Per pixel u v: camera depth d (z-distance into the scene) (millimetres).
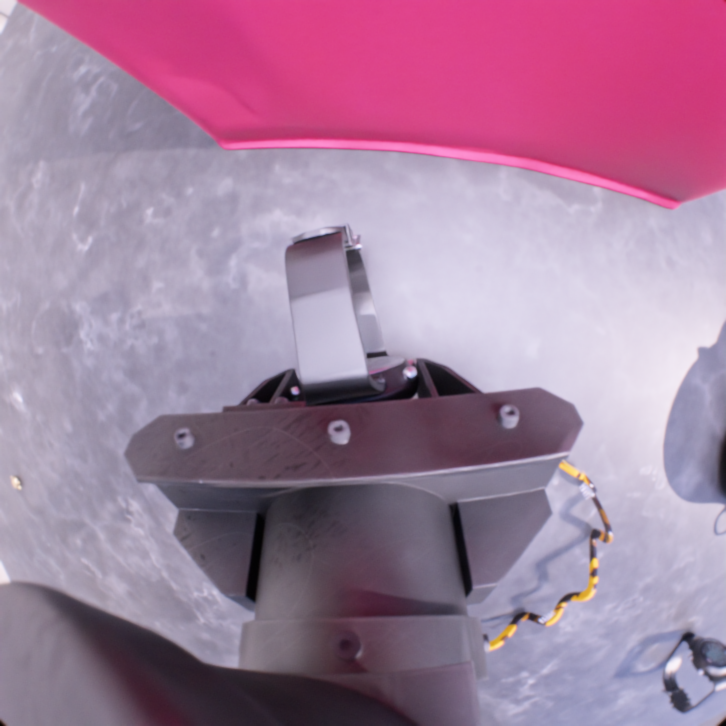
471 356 179
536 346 173
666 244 153
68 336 213
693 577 175
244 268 188
